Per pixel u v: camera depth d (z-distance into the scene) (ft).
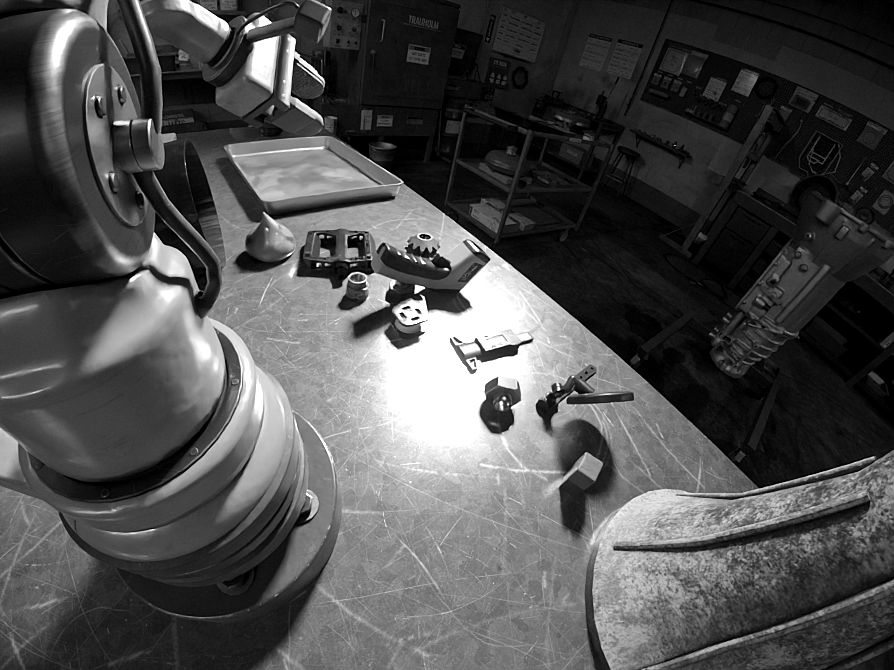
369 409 1.142
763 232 9.018
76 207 0.172
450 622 0.747
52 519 0.619
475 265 1.600
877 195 7.723
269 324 1.302
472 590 0.813
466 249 1.564
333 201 2.091
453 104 11.896
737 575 0.573
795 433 5.841
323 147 2.954
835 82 7.446
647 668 0.631
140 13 0.188
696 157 12.286
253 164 2.424
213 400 0.422
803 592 0.449
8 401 0.198
